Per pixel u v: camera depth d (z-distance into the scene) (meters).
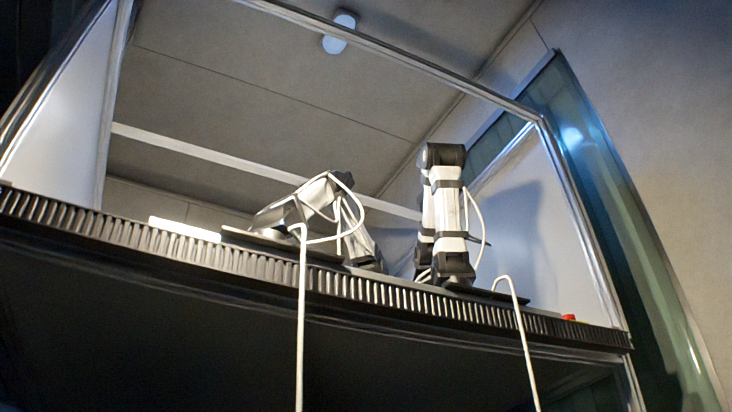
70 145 1.086
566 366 1.030
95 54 1.053
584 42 1.661
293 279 0.669
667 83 1.286
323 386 1.036
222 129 2.529
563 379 1.094
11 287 0.690
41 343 0.862
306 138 2.608
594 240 1.172
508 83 2.048
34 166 0.833
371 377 0.999
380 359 0.921
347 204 1.097
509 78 2.050
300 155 2.704
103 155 1.505
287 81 2.313
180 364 0.929
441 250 1.014
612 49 1.524
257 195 2.949
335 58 2.223
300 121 2.514
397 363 0.941
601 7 1.612
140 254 0.587
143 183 2.820
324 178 1.082
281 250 0.737
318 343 0.852
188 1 1.944
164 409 1.187
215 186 2.871
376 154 2.721
